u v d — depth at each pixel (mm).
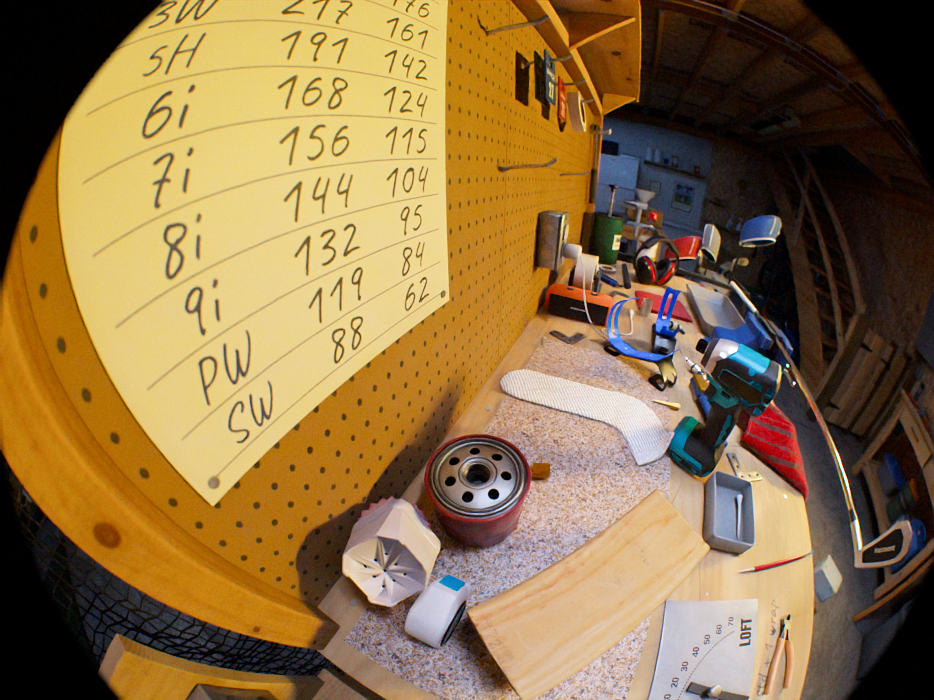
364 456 253
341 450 222
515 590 182
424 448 363
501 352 545
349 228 166
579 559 200
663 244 3739
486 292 406
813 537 798
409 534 211
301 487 186
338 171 139
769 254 3307
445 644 204
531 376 520
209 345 104
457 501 251
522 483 263
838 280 1717
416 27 117
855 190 1014
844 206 1353
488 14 165
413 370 294
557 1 224
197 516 104
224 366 114
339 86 106
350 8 70
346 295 183
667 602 220
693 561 183
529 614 167
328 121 115
